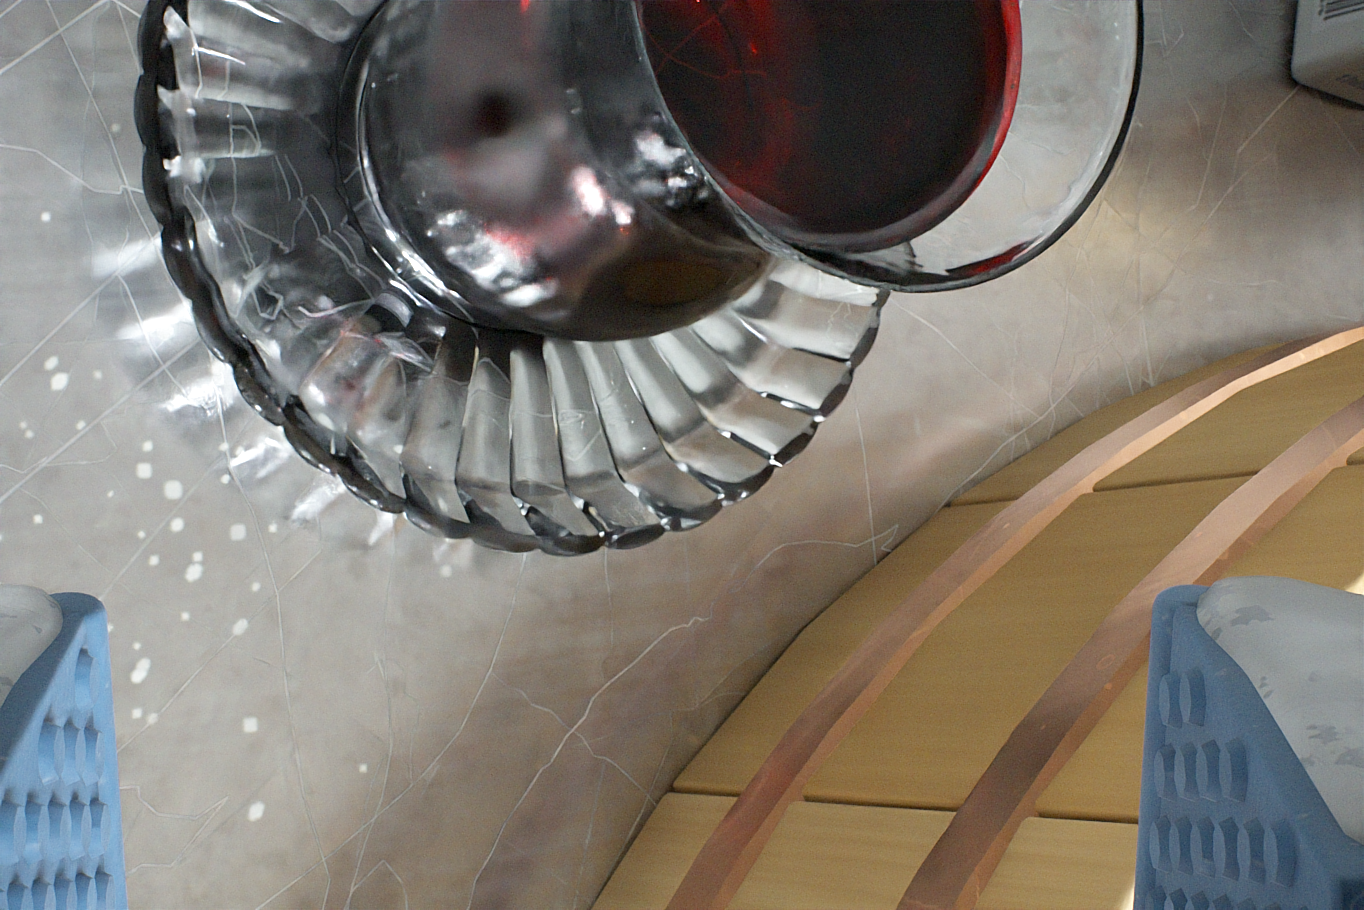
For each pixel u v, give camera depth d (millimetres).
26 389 324
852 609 368
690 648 365
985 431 391
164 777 328
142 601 329
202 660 332
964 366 390
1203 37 417
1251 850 124
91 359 328
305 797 337
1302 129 425
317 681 339
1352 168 429
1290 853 120
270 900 334
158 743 328
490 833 348
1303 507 309
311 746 338
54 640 137
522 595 353
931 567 365
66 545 325
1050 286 399
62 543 325
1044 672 313
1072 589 328
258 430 338
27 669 134
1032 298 397
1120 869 270
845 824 318
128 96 333
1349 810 119
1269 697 131
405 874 342
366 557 343
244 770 333
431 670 346
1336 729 126
